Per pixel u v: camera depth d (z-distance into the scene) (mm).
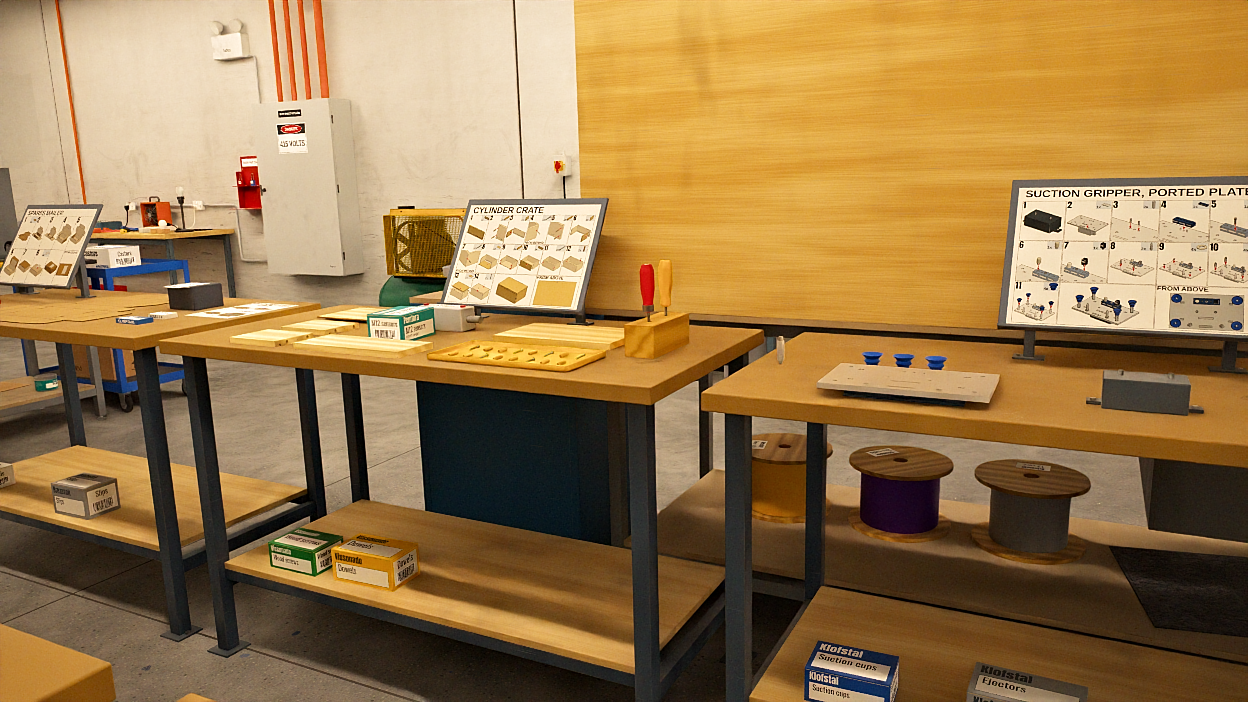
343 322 2406
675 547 2600
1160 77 1805
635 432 1739
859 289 2160
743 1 2160
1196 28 1763
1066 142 1902
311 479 2977
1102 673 1802
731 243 2288
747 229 2261
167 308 2870
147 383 2417
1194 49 1771
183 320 2612
